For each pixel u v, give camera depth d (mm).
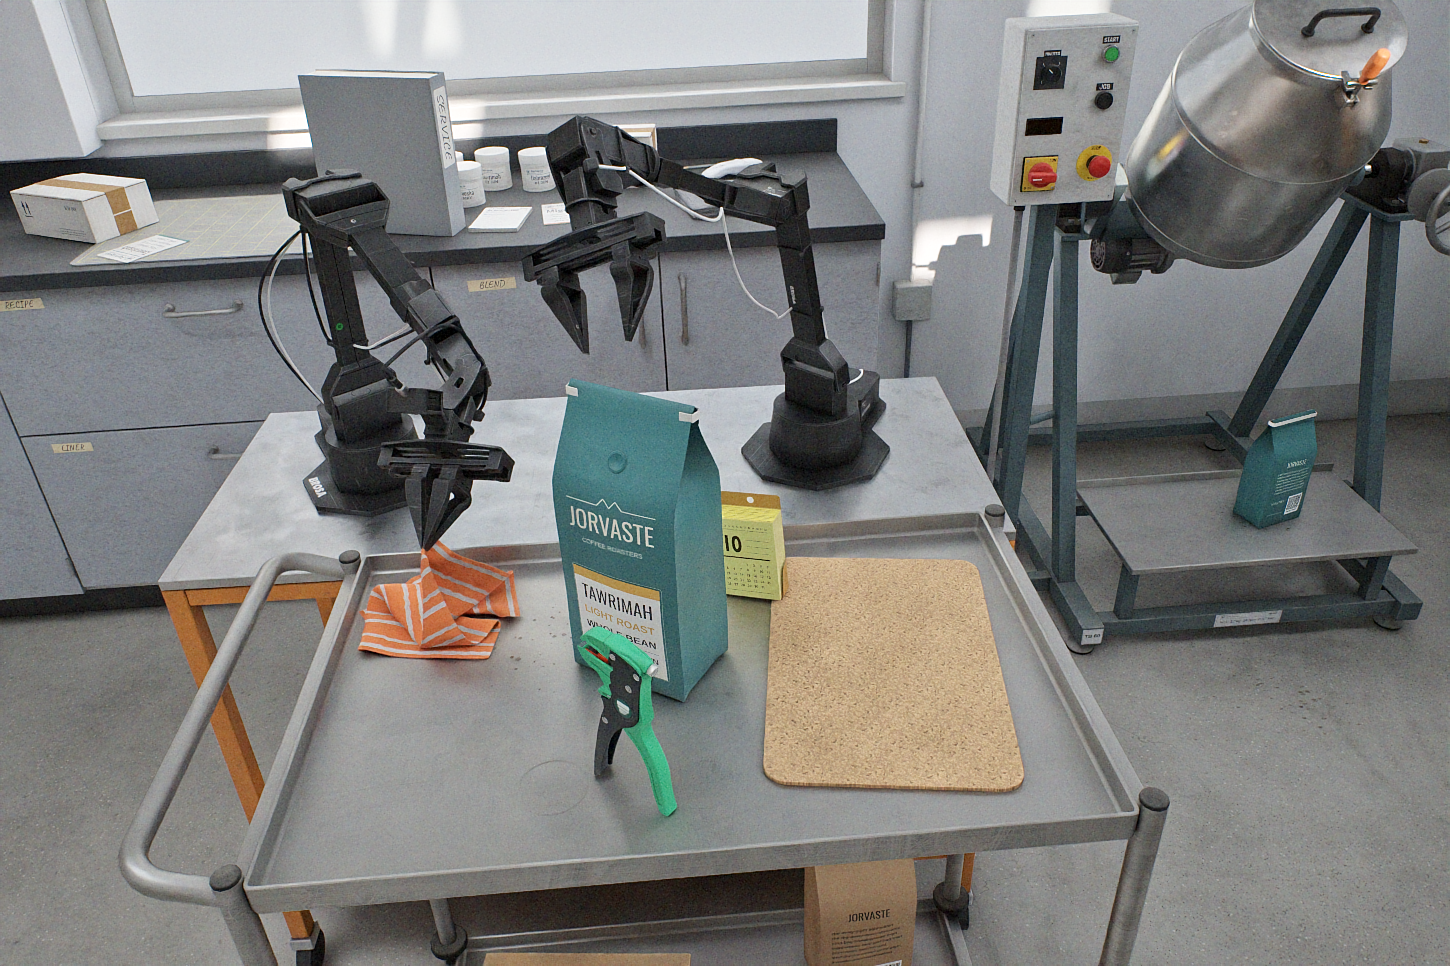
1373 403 2426
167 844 2030
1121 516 2403
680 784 979
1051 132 1897
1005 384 2777
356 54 2680
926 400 1726
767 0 2686
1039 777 971
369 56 2685
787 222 1364
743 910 1859
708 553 1040
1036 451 3180
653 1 2668
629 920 1850
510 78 2717
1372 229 2381
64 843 2041
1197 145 2087
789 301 1456
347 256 1408
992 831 897
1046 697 1059
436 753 1024
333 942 1834
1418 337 3155
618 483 979
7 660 2519
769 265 2269
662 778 929
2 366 2258
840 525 1300
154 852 2015
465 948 1623
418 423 1723
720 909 1862
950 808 944
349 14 2633
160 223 2393
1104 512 2419
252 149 2643
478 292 2252
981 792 958
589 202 1055
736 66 2742
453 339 1228
